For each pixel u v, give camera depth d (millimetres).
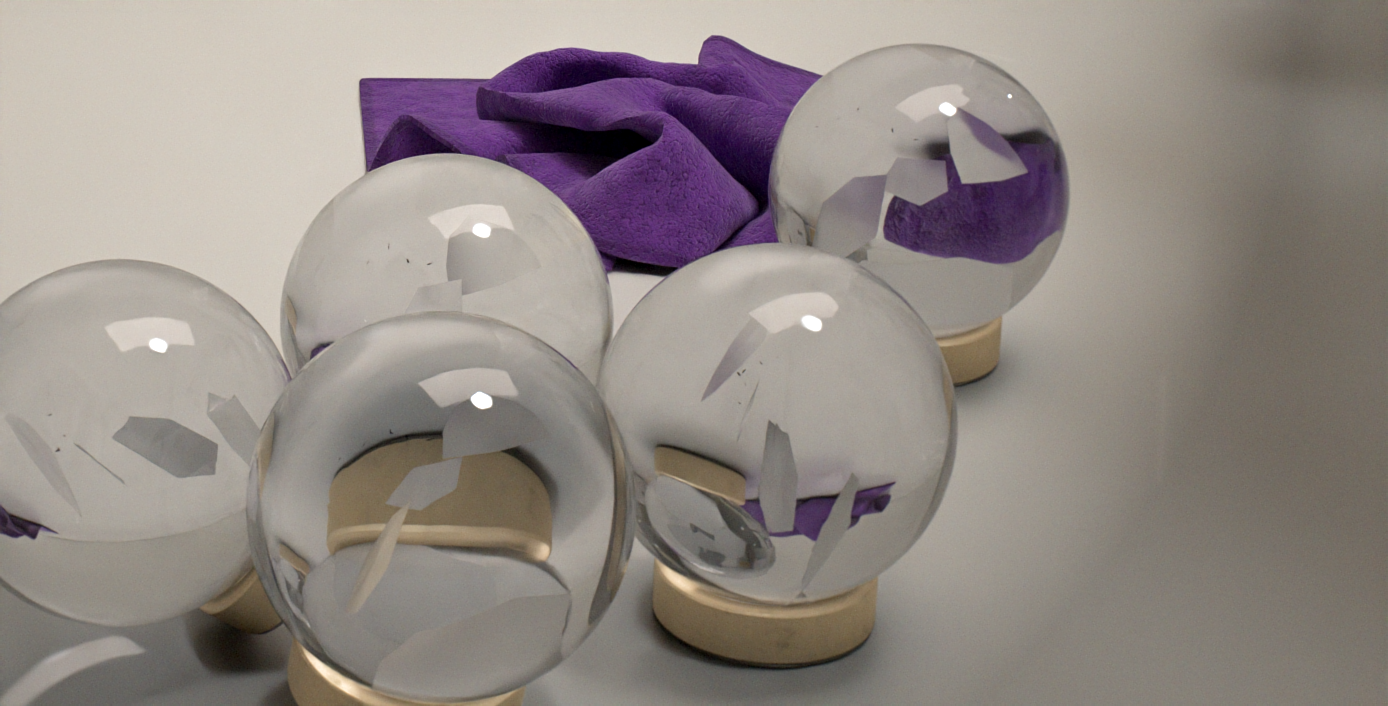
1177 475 747
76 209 916
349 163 959
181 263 874
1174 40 1098
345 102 1017
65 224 904
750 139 905
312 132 987
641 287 861
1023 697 641
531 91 960
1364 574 698
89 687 640
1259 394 795
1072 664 655
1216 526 720
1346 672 653
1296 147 986
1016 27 1111
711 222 875
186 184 938
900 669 652
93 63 1055
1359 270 882
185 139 979
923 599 683
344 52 1071
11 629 664
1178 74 1060
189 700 635
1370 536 716
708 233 873
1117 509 728
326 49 1074
